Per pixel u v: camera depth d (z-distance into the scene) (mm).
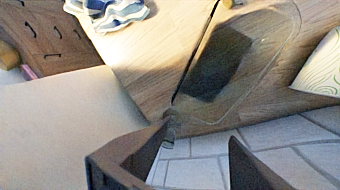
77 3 170
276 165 136
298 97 171
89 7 162
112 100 292
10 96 118
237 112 226
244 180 55
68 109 184
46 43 679
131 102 363
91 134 205
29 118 128
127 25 202
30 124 127
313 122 152
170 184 204
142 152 58
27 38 576
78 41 958
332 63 105
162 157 287
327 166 108
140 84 266
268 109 200
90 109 224
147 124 394
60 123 163
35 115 136
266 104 197
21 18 577
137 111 373
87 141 192
